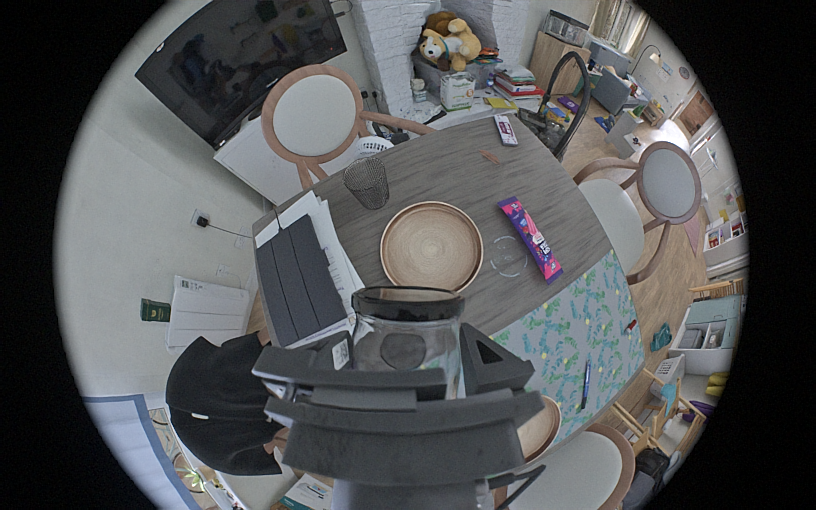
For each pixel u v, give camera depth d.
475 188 0.408
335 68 0.490
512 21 0.624
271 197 1.212
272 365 0.069
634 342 0.245
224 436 0.265
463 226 0.383
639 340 0.241
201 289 0.749
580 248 0.338
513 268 0.355
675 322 0.594
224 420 0.302
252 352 0.474
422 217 0.400
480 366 0.086
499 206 0.390
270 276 0.385
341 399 0.059
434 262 0.374
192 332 0.684
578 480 0.140
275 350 0.077
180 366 0.278
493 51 0.903
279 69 0.555
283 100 0.459
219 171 0.870
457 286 0.357
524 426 0.259
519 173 0.403
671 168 0.253
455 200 0.408
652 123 1.044
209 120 0.498
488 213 0.390
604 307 0.293
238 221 0.988
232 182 0.994
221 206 0.841
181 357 0.299
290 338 0.344
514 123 0.447
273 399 0.054
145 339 0.401
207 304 0.790
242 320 1.083
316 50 0.577
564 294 0.322
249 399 0.402
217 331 0.872
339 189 0.459
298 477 0.831
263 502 0.421
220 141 0.623
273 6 0.243
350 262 0.386
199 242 0.746
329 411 0.052
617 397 0.219
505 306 0.340
